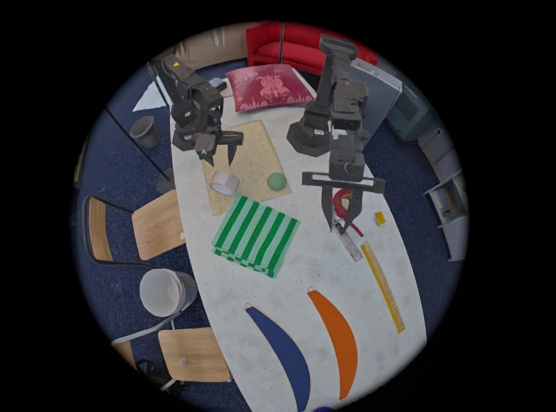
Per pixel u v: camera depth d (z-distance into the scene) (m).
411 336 0.510
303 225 0.632
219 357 0.768
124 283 1.262
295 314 0.550
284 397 0.457
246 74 0.738
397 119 1.568
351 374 0.476
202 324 1.213
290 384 0.472
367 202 0.662
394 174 1.605
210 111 0.411
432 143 1.544
